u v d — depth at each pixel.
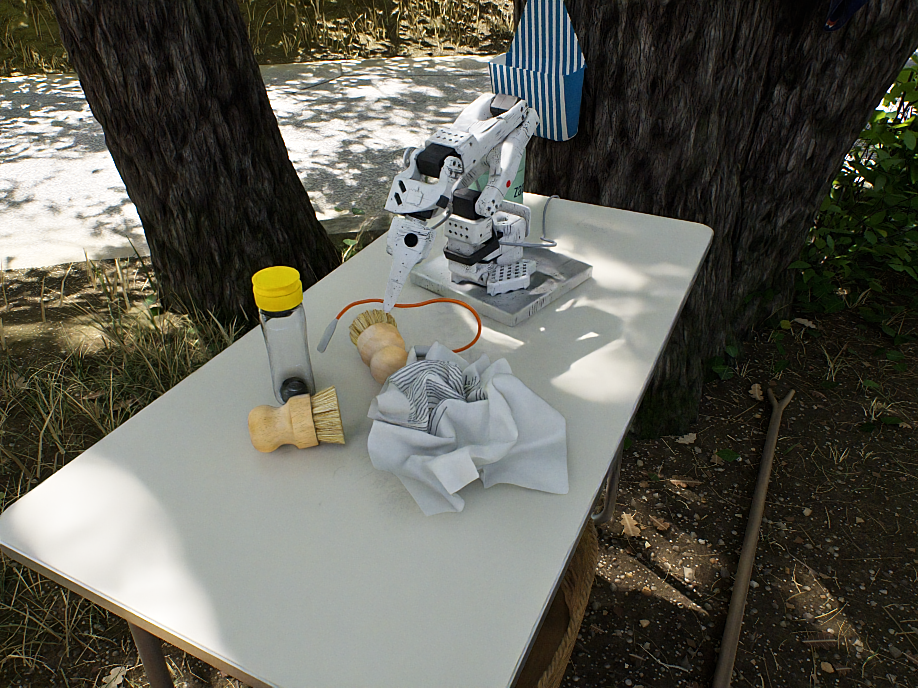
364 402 0.728
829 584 1.357
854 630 1.274
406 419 0.644
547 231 1.078
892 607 1.314
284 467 0.648
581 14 1.309
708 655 1.234
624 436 0.697
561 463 0.635
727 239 1.762
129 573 0.549
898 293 2.236
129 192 1.886
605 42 1.319
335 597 0.531
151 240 1.967
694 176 1.486
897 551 1.422
